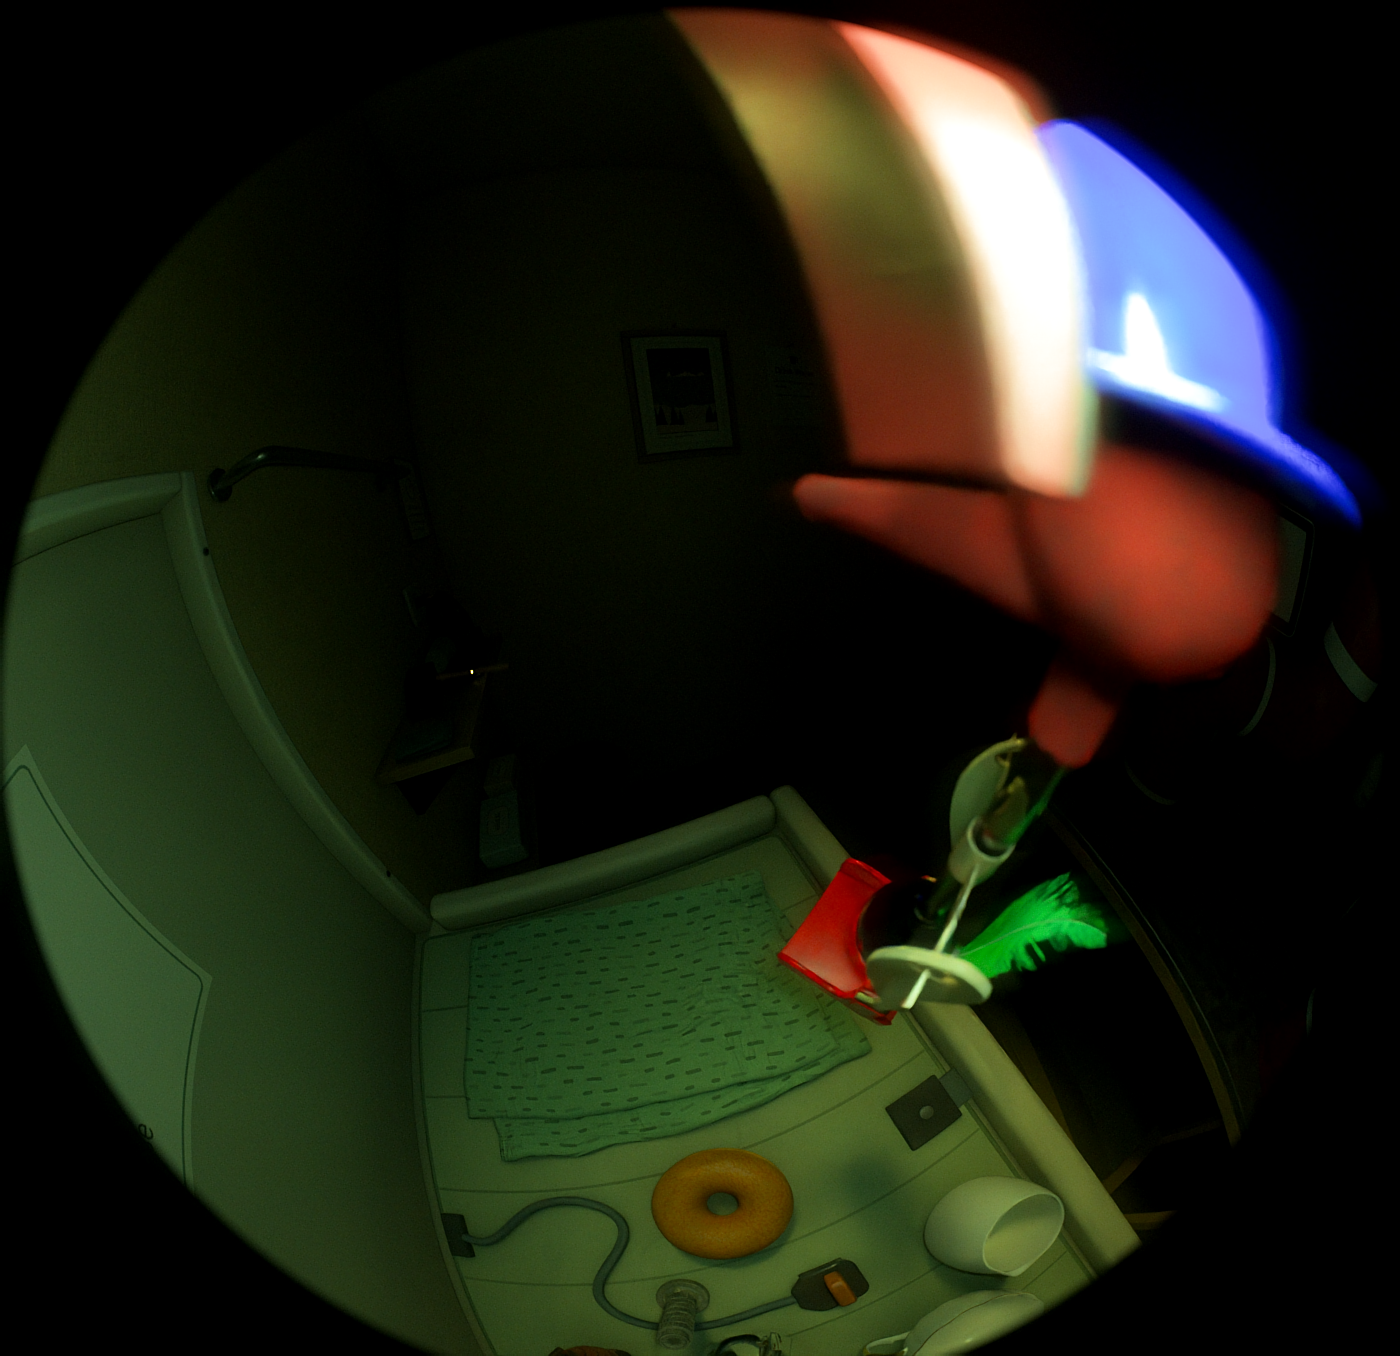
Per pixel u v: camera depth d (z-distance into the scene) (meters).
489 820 0.708
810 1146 0.154
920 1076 0.179
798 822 0.394
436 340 0.612
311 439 0.301
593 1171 0.145
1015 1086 0.126
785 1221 0.091
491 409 0.794
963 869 0.051
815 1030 0.233
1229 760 0.440
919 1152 0.125
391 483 0.612
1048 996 0.452
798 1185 0.127
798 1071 0.207
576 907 0.364
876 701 1.916
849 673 1.751
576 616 1.198
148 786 0.076
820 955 0.121
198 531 0.113
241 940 0.121
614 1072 0.219
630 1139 0.170
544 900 0.362
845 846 1.284
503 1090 0.194
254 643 0.228
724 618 1.389
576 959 0.309
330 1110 0.100
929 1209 0.078
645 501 1.093
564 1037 0.244
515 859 0.664
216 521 0.154
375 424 0.508
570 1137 0.167
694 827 0.406
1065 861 0.963
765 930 0.318
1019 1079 0.130
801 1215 0.104
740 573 1.323
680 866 0.408
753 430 1.075
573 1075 0.215
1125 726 1.411
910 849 1.214
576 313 0.715
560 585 1.132
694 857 0.406
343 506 0.419
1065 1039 0.354
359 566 0.476
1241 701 0.134
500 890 0.351
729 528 1.227
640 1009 0.266
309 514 0.326
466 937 0.330
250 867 0.163
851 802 1.451
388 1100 0.166
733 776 1.673
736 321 0.854
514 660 1.190
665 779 1.655
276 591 0.266
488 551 0.999
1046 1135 0.078
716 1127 0.178
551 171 0.348
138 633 0.073
